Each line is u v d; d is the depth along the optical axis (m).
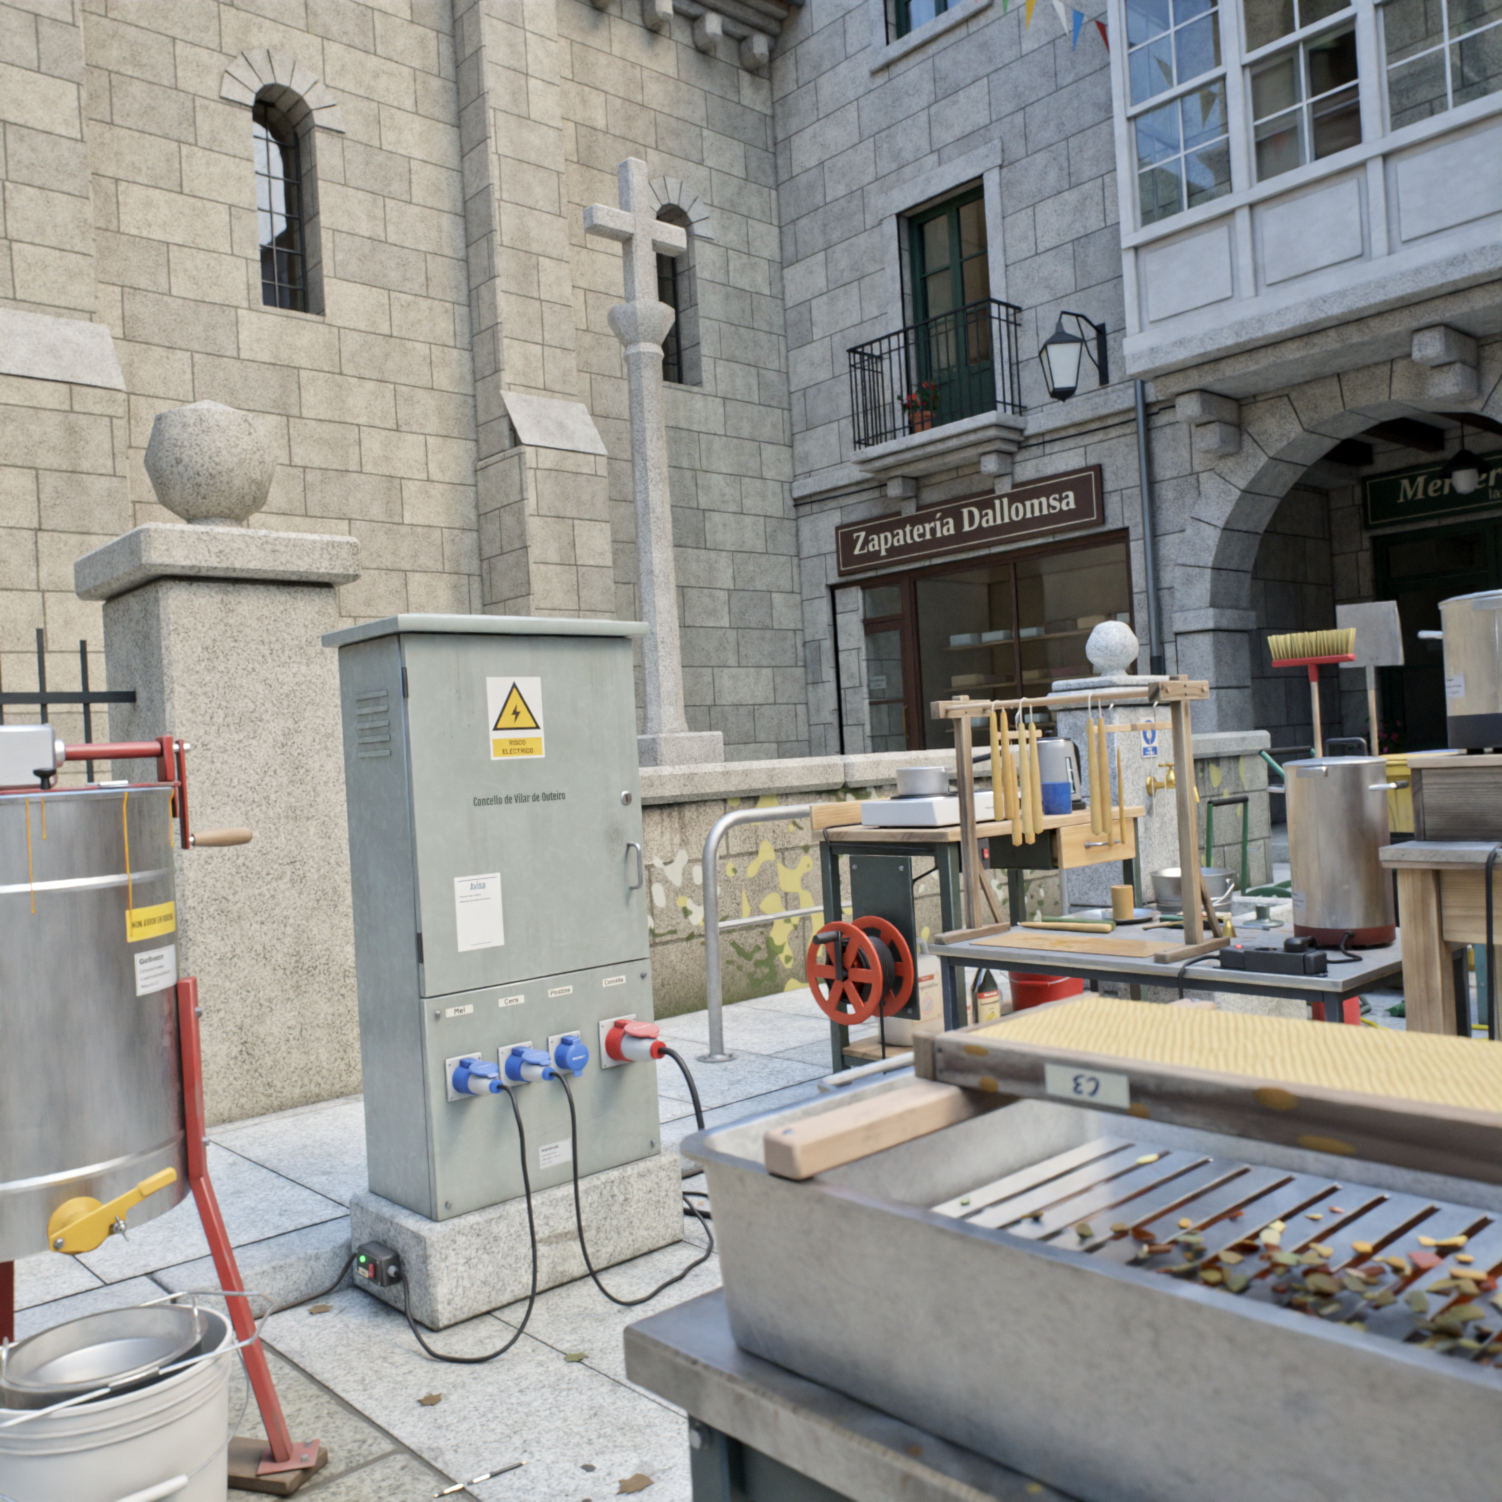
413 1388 2.318
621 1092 2.884
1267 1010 4.225
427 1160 2.597
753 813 4.406
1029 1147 0.954
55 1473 1.605
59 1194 1.810
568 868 2.816
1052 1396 0.576
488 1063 2.581
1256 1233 0.849
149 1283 2.623
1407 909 2.210
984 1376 0.604
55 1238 1.755
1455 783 2.245
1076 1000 0.850
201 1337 1.761
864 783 5.776
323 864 4.068
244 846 3.908
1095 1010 0.818
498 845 2.704
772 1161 0.680
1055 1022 0.789
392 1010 2.682
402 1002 2.648
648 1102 2.932
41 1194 1.798
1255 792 8.183
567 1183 2.776
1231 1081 0.631
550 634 2.801
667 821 5.078
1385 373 9.185
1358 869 2.612
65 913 1.829
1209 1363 0.516
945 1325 0.618
